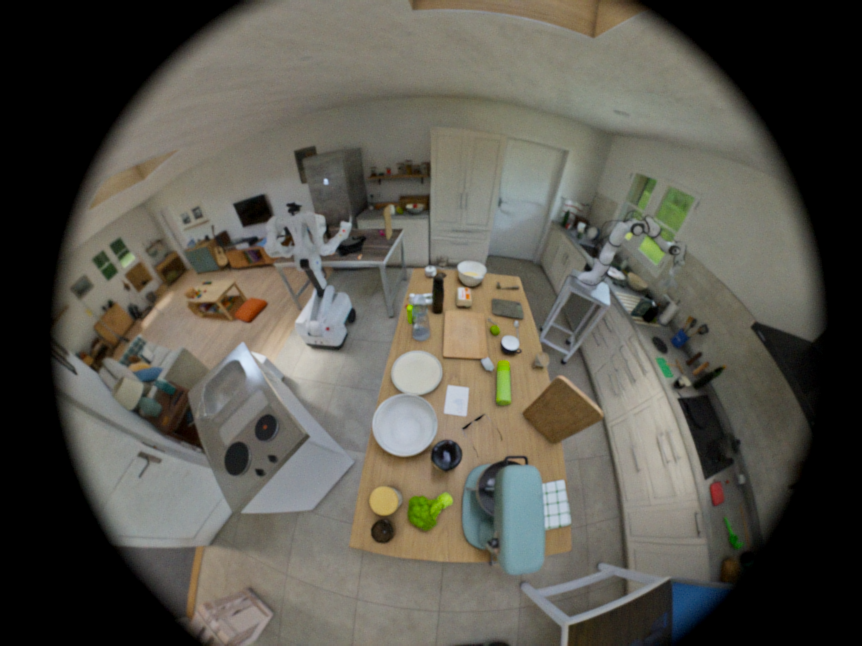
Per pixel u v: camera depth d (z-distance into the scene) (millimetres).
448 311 1342
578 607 676
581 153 2045
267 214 2925
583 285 1615
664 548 575
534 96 1265
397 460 789
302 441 860
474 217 2676
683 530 525
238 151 1990
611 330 1697
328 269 3331
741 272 647
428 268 1571
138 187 965
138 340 1440
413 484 728
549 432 813
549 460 784
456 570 996
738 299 693
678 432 838
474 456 809
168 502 511
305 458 928
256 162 2222
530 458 796
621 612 330
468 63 787
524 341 1227
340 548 1042
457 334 1219
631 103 671
